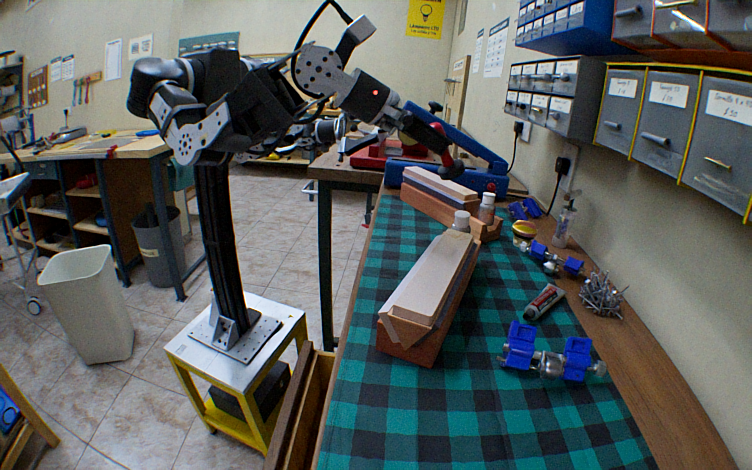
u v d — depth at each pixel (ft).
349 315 1.308
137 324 4.270
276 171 12.770
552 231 2.394
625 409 0.932
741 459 0.579
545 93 1.995
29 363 2.444
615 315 1.474
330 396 0.936
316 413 1.998
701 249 1.091
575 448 0.805
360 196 11.092
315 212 9.478
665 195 1.363
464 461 0.775
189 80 1.558
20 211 5.228
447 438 0.844
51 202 4.777
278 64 1.144
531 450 0.809
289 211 9.331
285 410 1.521
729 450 0.658
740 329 0.802
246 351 2.625
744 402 0.679
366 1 10.566
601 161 2.002
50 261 2.782
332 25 10.941
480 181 2.784
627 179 1.705
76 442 1.996
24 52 3.714
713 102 0.719
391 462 0.755
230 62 1.847
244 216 8.670
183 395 3.426
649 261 1.460
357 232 8.632
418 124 1.340
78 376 2.862
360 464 0.736
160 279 5.181
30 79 4.180
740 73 0.572
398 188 2.846
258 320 3.020
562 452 0.795
